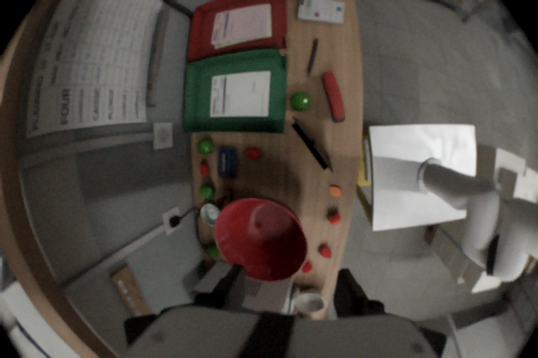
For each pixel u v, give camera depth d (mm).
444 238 872
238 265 124
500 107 579
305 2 385
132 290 406
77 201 270
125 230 418
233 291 100
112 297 342
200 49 541
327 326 50
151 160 500
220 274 692
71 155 243
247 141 597
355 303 82
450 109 850
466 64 642
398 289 1353
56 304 64
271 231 660
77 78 197
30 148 130
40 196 168
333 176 550
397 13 735
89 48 190
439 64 768
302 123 533
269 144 580
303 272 654
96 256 315
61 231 221
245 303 557
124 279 383
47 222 185
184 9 409
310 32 436
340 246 605
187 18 461
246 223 661
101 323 276
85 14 119
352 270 1438
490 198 167
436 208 461
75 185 263
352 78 450
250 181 634
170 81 503
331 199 571
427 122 956
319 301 657
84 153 278
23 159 112
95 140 294
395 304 1402
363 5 807
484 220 180
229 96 565
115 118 338
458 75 722
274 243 663
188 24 479
